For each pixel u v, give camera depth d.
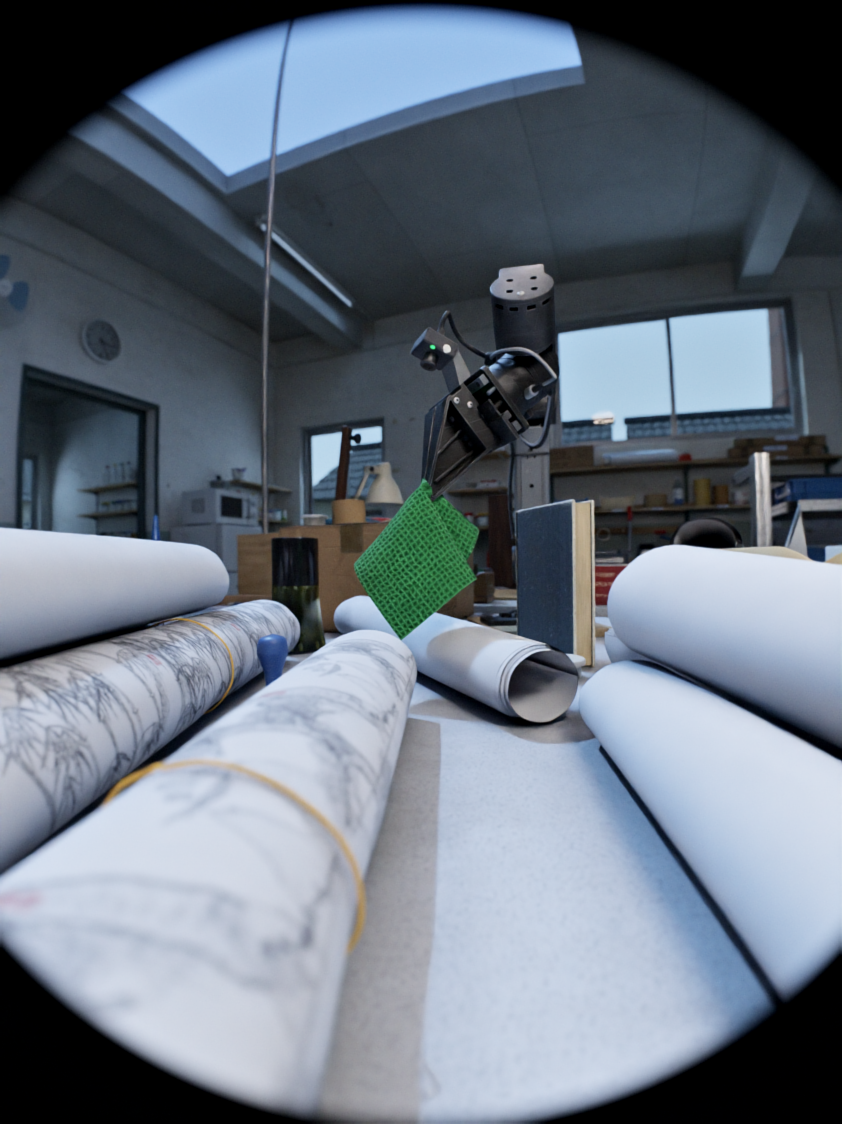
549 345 0.480
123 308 3.154
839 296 3.023
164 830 0.096
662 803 0.182
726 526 0.512
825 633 0.177
